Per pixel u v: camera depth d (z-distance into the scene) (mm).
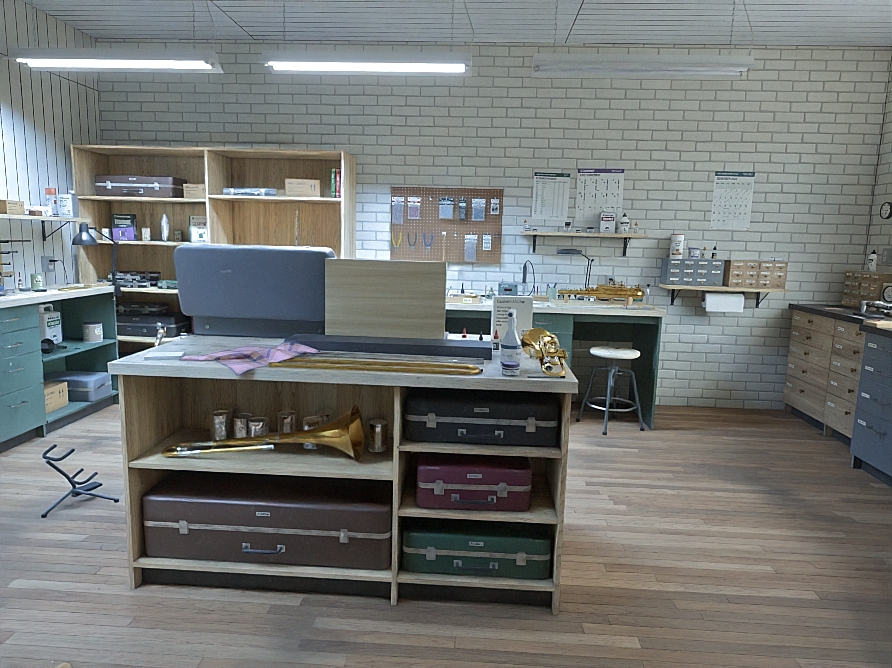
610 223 4657
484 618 2114
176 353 2190
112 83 4828
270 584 2246
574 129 4676
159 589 2231
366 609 2147
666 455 3790
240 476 2414
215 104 4803
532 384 1992
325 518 2176
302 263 2454
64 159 4484
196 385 2518
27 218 3771
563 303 4279
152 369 2061
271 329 2630
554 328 4224
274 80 4748
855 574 2466
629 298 4276
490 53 4625
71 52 3627
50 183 4347
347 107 4747
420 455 2227
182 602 2158
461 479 2117
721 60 3424
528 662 1900
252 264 2469
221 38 4698
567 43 4583
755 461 3729
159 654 1890
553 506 2193
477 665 1880
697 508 3042
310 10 4059
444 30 4377
